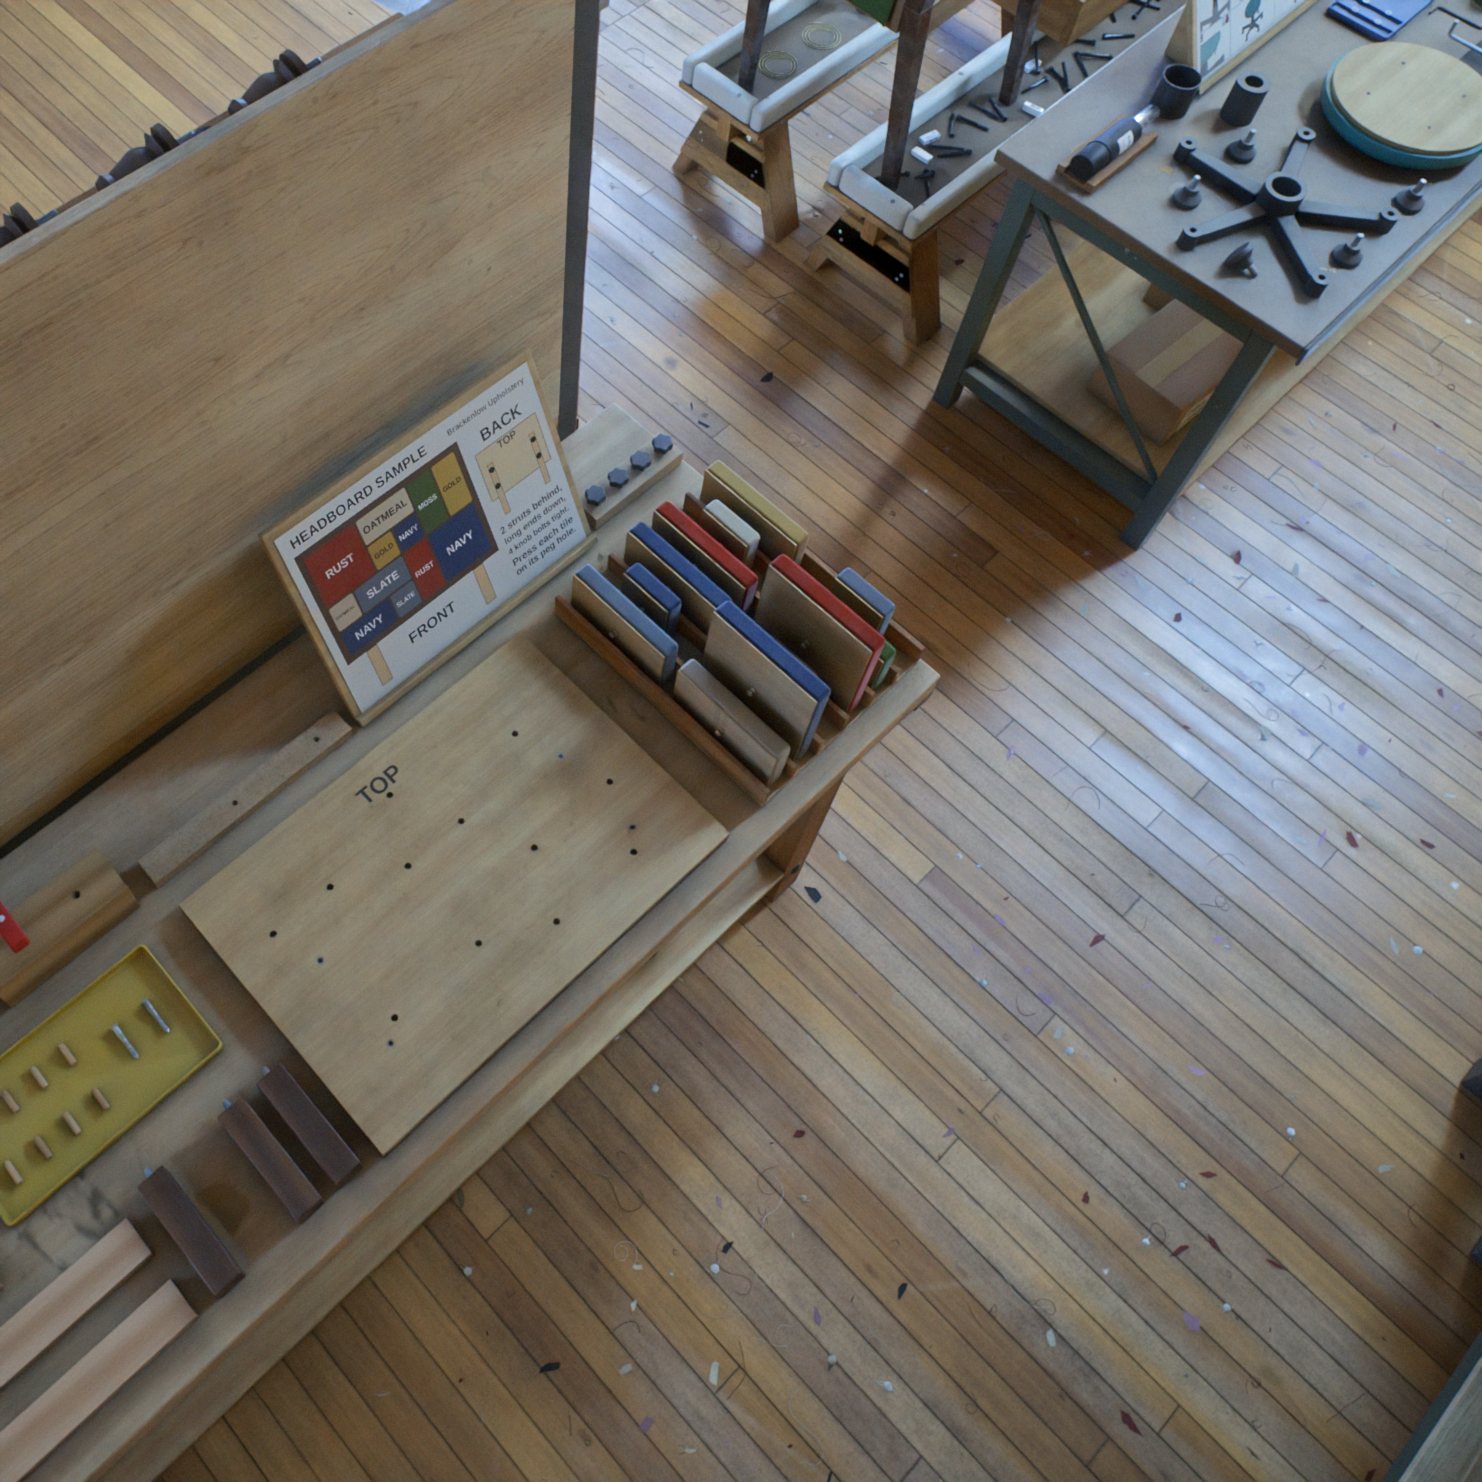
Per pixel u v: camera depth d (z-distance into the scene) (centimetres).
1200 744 285.3
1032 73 334.0
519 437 195.0
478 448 191.3
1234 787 280.6
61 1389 153.8
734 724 185.8
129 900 179.4
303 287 156.9
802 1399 227.3
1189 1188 243.3
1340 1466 222.8
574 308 205.2
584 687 198.8
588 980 178.1
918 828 276.2
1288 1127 248.2
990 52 329.5
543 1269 236.8
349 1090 169.0
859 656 183.2
